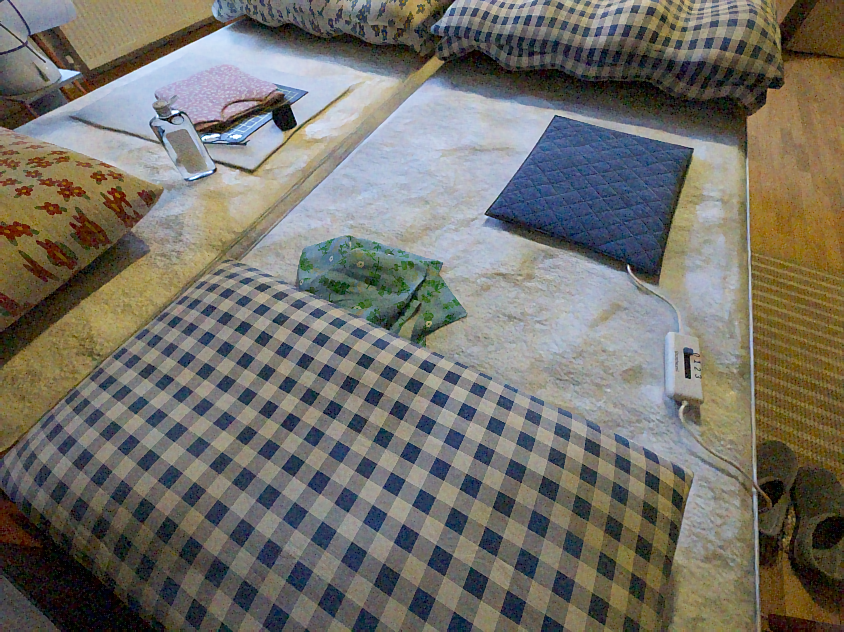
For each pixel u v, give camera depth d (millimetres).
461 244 697
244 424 355
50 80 1285
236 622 267
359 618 259
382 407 357
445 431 340
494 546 282
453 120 956
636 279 623
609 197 720
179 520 300
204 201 785
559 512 298
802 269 1304
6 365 568
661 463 356
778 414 1010
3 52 1181
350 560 277
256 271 508
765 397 1038
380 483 315
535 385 526
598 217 689
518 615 260
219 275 491
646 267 629
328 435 344
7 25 1166
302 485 315
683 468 370
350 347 398
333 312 441
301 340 405
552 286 628
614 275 640
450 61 1167
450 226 726
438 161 851
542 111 974
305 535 288
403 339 435
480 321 591
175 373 389
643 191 729
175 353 404
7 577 345
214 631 270
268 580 273
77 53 2062
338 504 305
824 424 991
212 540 289
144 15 2271
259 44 1286
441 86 1068
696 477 453
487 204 761
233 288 457
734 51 817
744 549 415
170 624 281
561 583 273
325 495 310
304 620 261
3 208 543
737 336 569
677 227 704
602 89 1035
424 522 292
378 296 596
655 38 867
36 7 1198
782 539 844
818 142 1761
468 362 549
